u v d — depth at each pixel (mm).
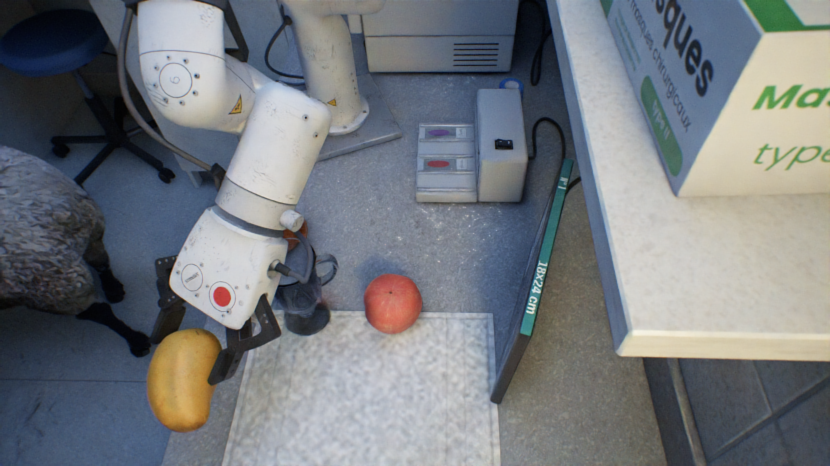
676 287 223
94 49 1846
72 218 1419
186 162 2051
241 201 513
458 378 739
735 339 212
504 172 859
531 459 677
